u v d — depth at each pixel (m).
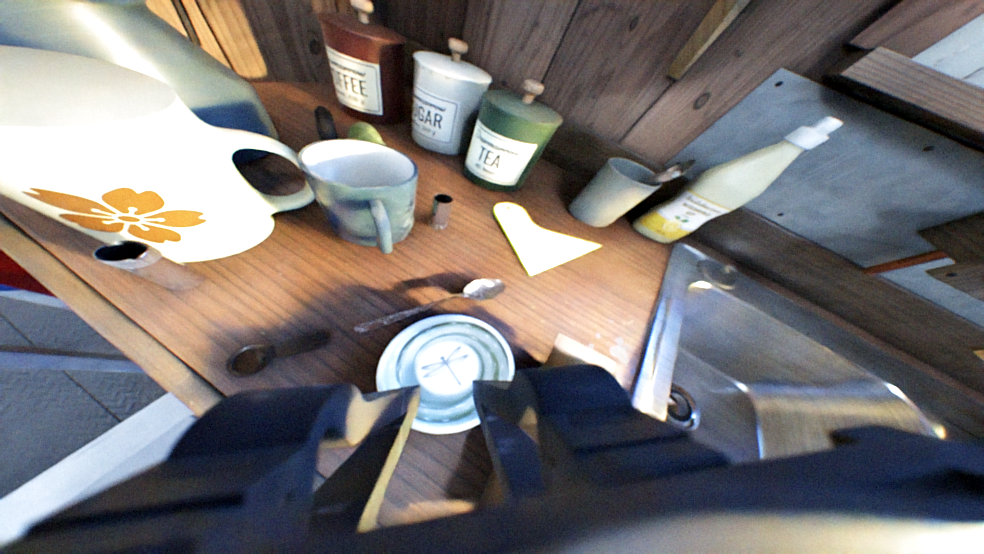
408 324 0.202
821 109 0.286
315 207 0.252
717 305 0.383
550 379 0.051
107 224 0.139
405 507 0.136
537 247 0.308
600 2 0.315
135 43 0.177
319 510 0.054
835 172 0.315
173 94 0.131
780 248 0.393
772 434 0.402
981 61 0.248
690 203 0.339
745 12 0.267
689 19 0.289
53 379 0.670
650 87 0.348
